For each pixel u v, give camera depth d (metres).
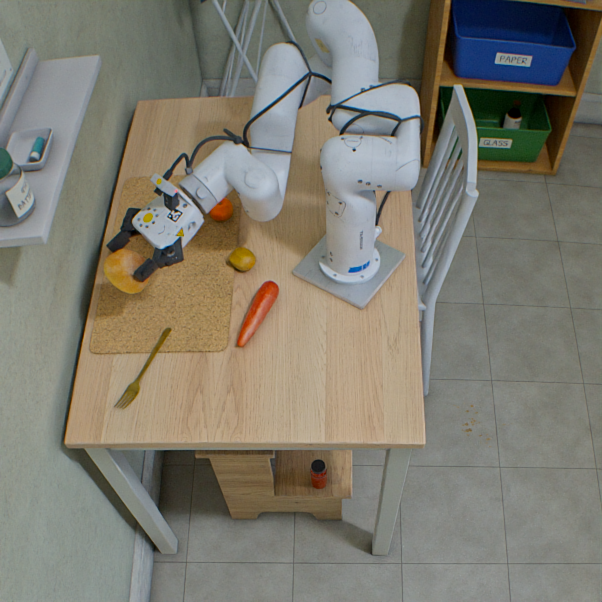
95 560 1.540
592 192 2.497
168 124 1.584
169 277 1.410
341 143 1.121
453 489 2.063
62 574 1.344
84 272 1.415
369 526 2.021
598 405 2.170
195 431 1.292
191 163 1.173
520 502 2.052
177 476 2.067
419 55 2.404
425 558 1.990
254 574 1.968
